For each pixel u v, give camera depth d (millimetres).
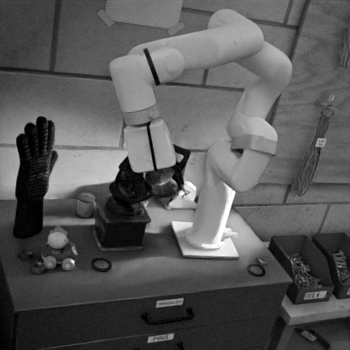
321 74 2019
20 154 1486
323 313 2082
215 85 1883
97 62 1670
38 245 1621
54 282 1515
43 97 1657
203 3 1713
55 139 1744
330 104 2030
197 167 2034
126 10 1622
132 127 1309
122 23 1640
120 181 1551
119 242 1691
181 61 1290
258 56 1529
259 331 1876
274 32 1871
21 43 1551
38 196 1589
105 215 1639
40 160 1544
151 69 1254
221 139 2013
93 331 1552
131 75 1240
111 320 1559
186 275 1687
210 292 1667
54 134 1570
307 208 2398
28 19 1525
